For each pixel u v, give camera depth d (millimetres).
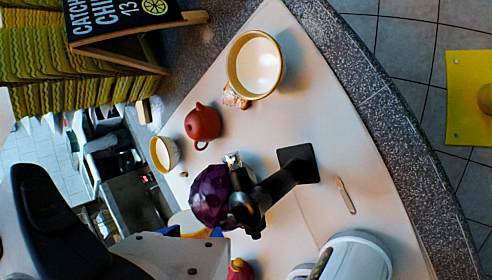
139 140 877
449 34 733
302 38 364
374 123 328
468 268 247
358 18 992
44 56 377
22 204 61
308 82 378
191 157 646
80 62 433
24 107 380
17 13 397
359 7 972
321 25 344
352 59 327
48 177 83
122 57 465
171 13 449
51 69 382
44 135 1963
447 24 727
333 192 393
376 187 339
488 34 611
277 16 382
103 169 2264
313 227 436
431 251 292
